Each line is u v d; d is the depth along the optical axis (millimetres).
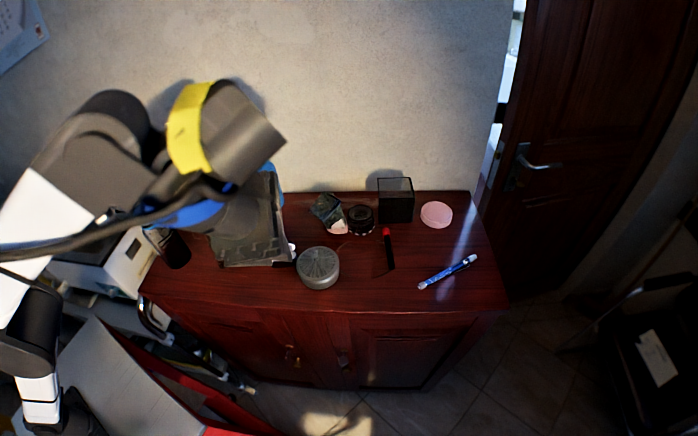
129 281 716
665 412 458
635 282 934
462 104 545
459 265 512
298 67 527
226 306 527
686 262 699
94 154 123
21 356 153
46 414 232
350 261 566
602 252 996
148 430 348
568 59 447
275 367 895
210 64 527
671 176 638
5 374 1132
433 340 587
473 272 510
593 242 1048
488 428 940
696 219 646
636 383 567
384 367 769
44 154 110
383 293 504
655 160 673
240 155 182
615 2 347
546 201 789
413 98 551
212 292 540
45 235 139
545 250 1007
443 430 975
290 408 1122
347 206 689
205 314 595
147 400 388
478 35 437
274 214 291
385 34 464
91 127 119
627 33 394
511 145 600
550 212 825
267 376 1037
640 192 763
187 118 158
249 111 173
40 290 207
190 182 177
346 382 947
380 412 1075
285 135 647
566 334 1163
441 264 534
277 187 315
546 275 1213
